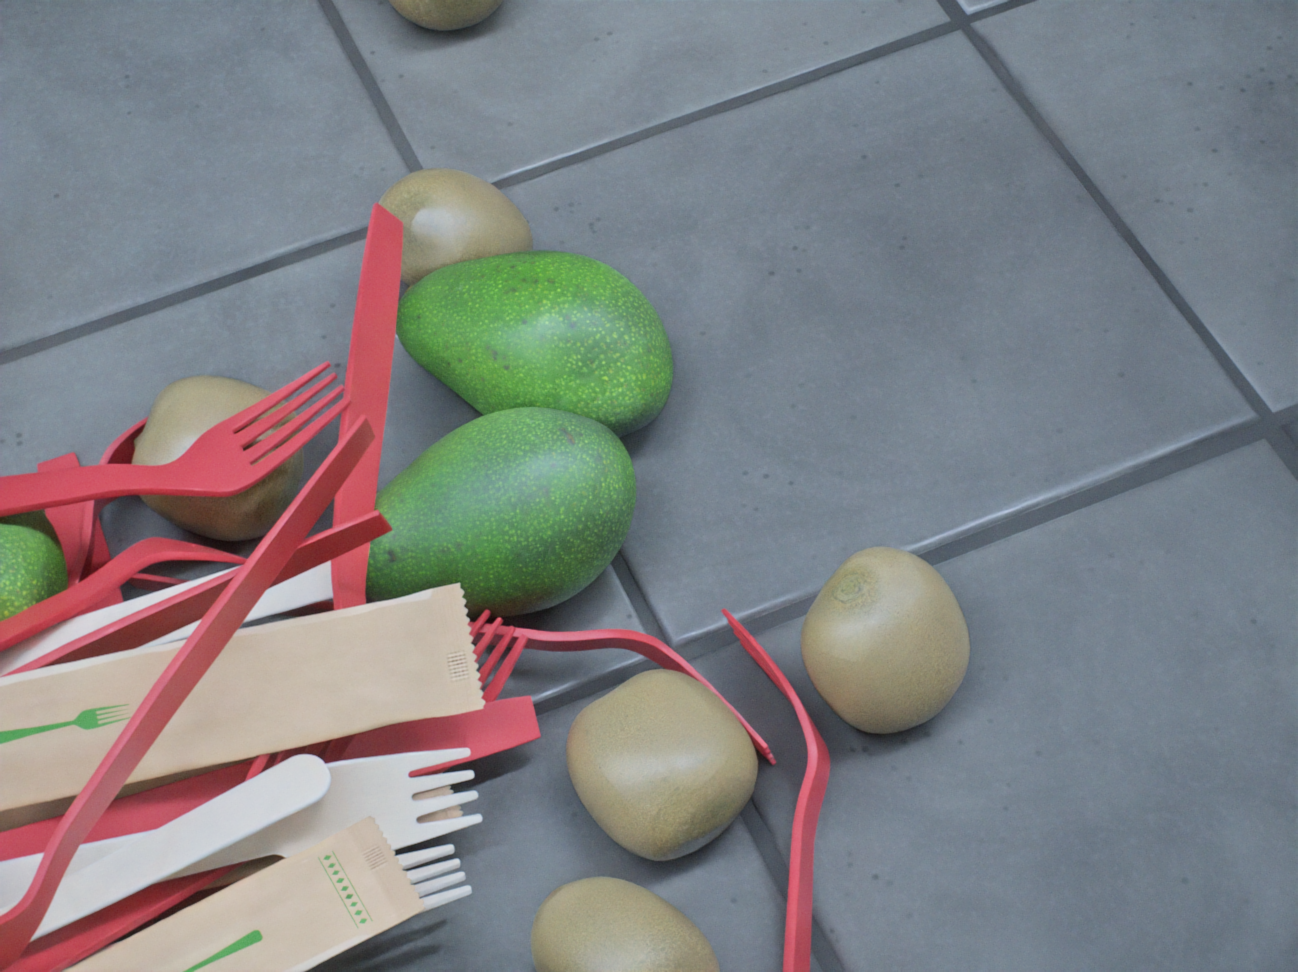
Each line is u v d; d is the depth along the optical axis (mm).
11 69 912
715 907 693
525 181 863
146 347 828
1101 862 694
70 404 815
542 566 719
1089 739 718
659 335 766
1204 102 867
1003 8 903
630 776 678
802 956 670
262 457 752
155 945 640
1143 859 694
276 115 890
